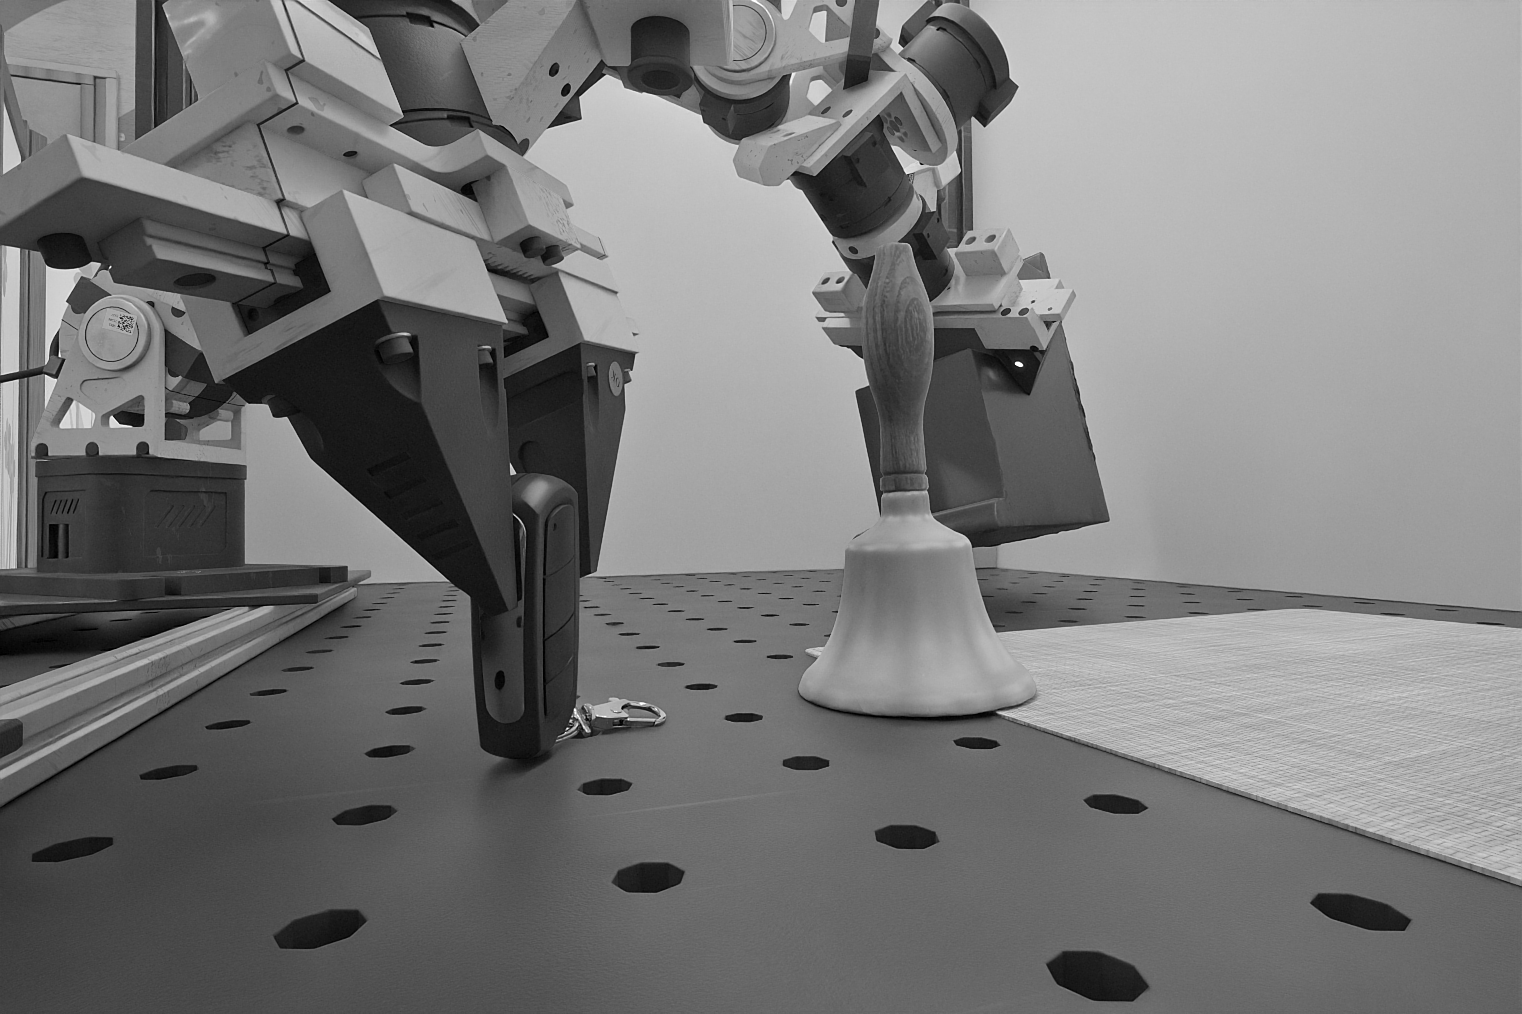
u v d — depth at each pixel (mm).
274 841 158
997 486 493
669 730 239
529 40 194
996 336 512
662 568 948
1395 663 328
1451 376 537
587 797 182
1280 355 652
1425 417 552
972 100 470
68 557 484
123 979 110
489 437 178
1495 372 514
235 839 159
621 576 928
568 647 217
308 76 142
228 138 140
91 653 398
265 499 815
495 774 199
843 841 155
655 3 193
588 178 930
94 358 460
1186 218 738
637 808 174
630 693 292
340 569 504
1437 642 381
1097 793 181
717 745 223
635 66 200
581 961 114
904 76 444
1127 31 804
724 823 165
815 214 1024
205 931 123
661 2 193
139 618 550
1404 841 149
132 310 460
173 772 209
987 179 1026
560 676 212
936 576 266
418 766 206
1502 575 511
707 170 978
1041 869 142
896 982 108
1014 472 511
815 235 1023
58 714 201
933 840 160
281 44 136
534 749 203
